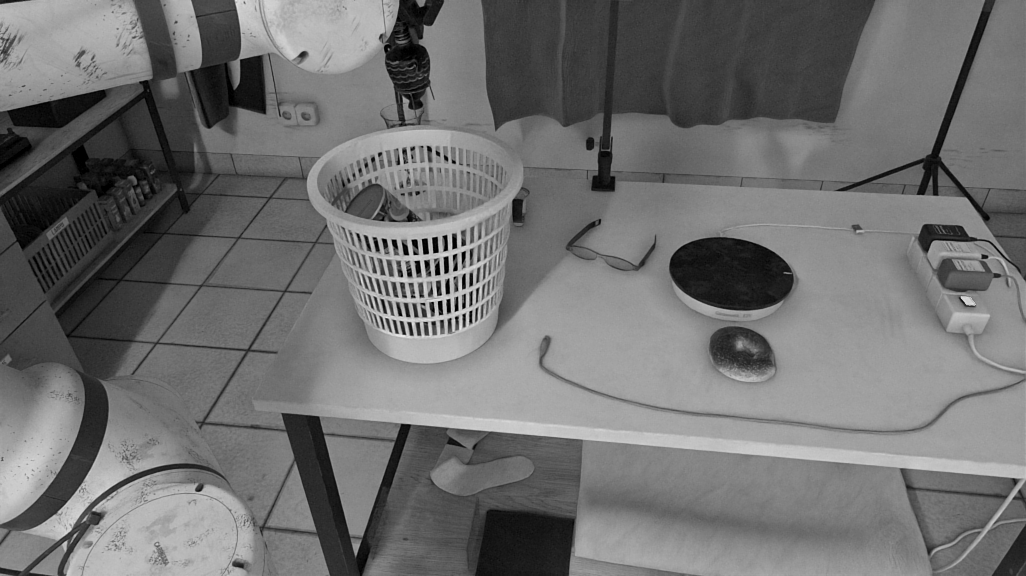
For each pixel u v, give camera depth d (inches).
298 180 122.95
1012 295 47.96
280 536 68.36
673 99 92.43
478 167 45.02
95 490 27.30
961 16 95.26
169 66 18.31
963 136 104.58
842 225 55.03
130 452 28.39
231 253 105.97
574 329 46.12
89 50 16.89
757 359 42.25
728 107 93.96
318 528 50.93
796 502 60.60
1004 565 45.30
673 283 48.78
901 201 57.60
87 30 16.66
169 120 120.45
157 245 108.03
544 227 55.63
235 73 113.83
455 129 44.78
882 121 104.84
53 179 107.91
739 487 62.14
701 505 60.39
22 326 71.71
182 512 26.16
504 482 63.80
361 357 44.44
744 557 55.03
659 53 92.76
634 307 47.75
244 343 90.20
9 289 69.84
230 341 90.55
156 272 102.57
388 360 44.18
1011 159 105.64
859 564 54.42
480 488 63.35
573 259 52.20
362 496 71.76
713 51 89.11
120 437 28.19
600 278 50.34
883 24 97.10
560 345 44.95
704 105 93.02
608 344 44.94
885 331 45.38
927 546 66.20
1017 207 109.87
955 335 44.96
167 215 114.77
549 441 67.61
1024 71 98.26
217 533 25.44
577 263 51.80
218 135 120.91
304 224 111.86
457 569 57.47
